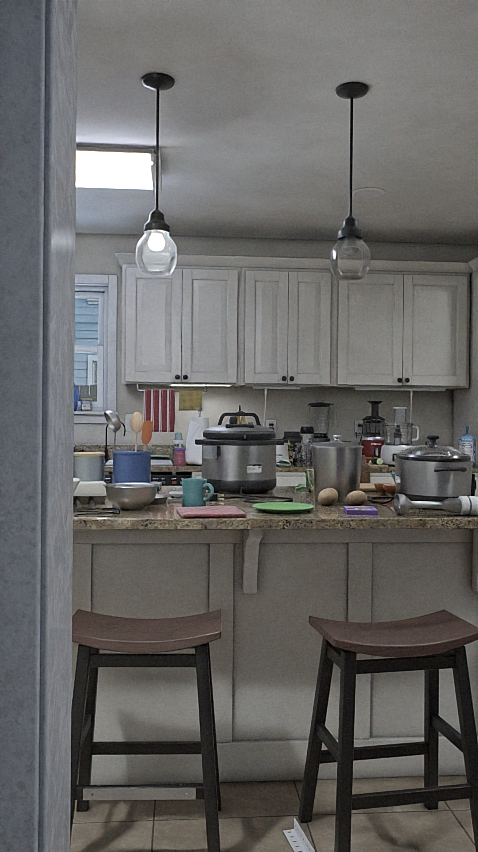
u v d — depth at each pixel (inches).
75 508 94.44
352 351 192.68
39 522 20.09
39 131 19.98
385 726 100.49
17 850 20.01
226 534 98.15
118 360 200.54
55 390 21.23
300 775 98.78
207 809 78.91
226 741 98.28
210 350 189.60
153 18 91.54
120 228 193.94
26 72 19.94
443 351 194.56
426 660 81.22
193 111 119.27
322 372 191.93
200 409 183.08
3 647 19.96
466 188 157.59
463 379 194.98
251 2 87.80
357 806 77.61
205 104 116.56
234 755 98.05
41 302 20.08
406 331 193.68
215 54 100.47
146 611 97.81
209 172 148.90
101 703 97.39
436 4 87.85
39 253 20.00
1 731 19.96
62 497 22.70
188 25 93.10
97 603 97.29
